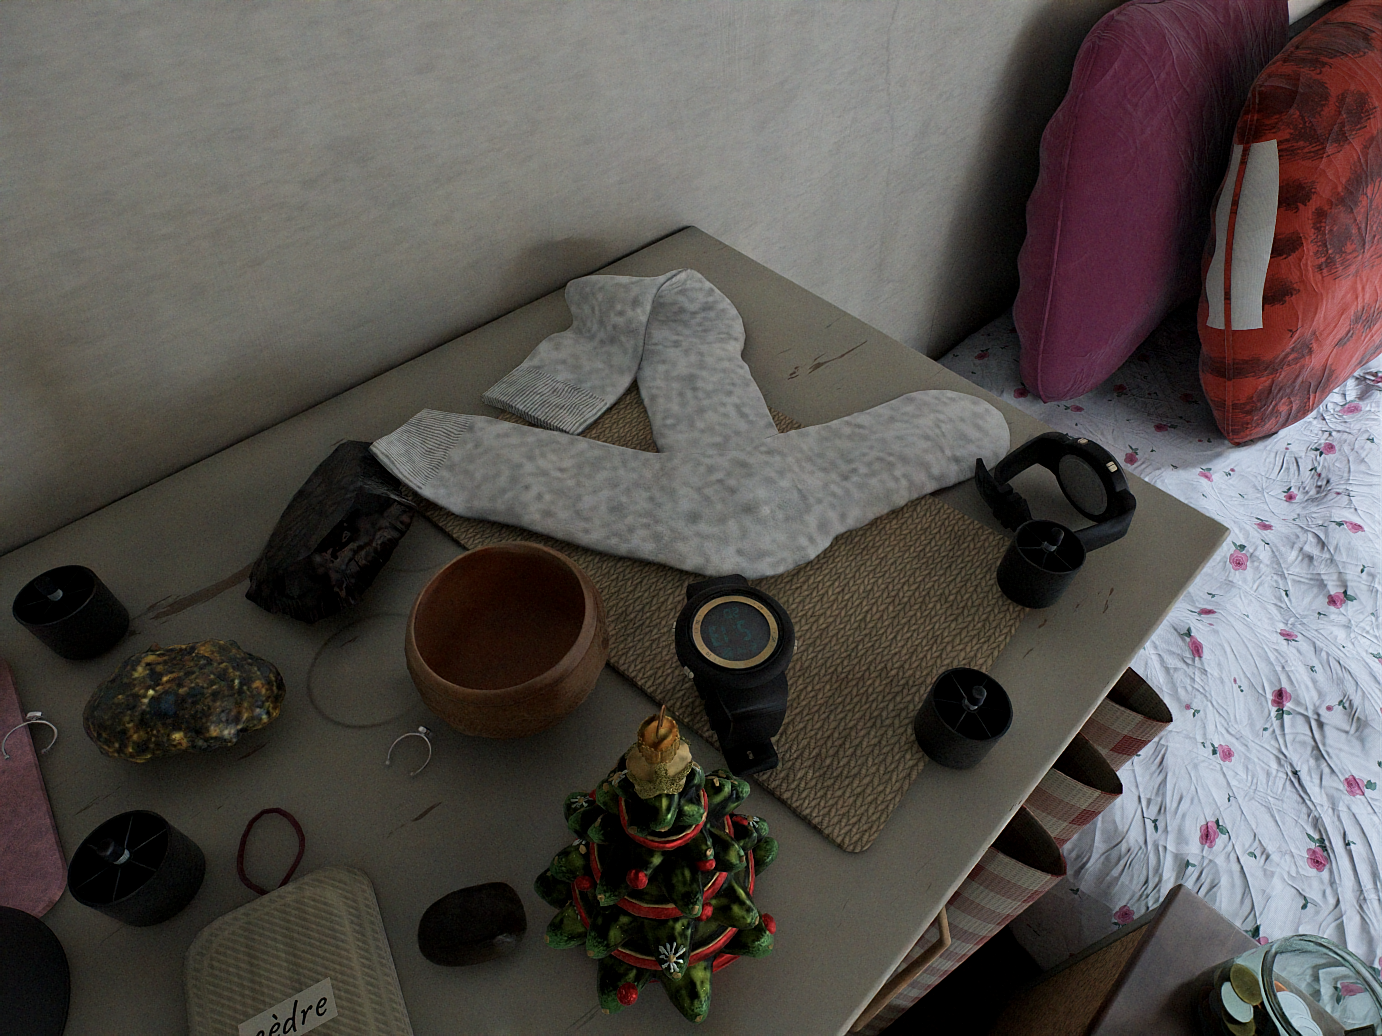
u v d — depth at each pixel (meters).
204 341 0.434
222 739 0.333
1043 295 0.970
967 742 0.325
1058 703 0.376
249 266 0.428
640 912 0.240
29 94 0.327
